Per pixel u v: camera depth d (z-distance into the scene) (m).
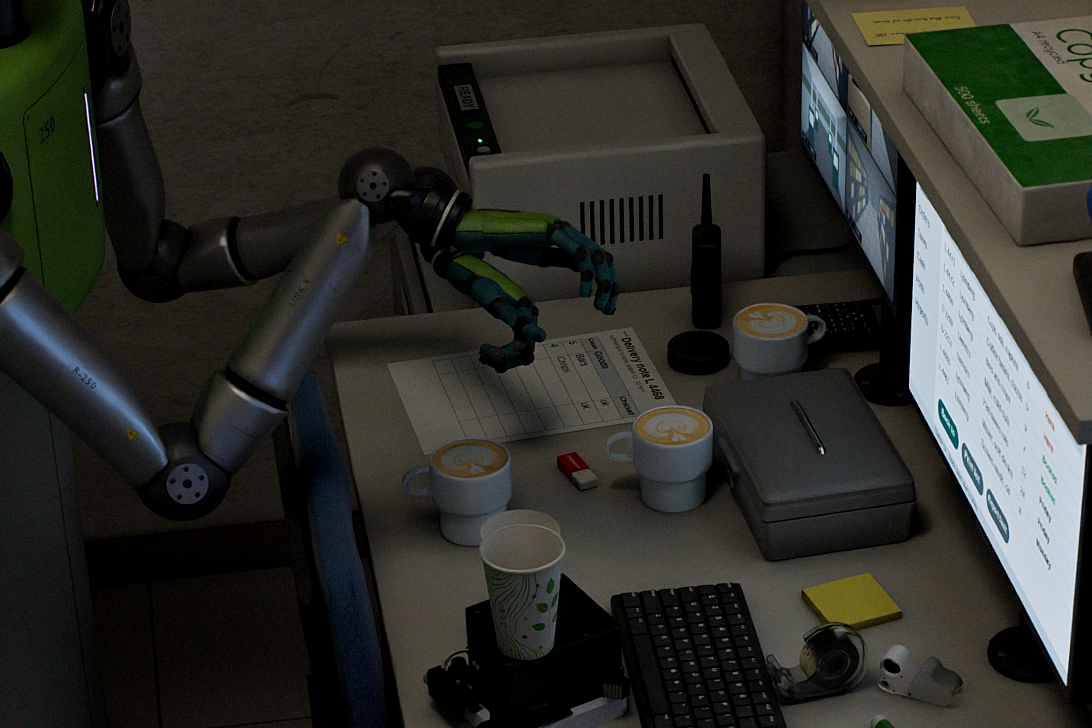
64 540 3.056
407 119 4.033
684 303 3.504
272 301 2.737
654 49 3.783
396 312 3.924
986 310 2.676
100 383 2.688
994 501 2.716
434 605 2.968
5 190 2.712
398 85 4.005
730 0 4.022
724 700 2.779
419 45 3.980
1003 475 2.676
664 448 3.056
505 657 2.722
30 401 2.951
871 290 3.519
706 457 3.081
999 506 2.701
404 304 3.742
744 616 2.907
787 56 4.047
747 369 3.276
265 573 4.344
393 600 2.978
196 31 3.916
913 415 3.265
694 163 3.500
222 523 4.312
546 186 3.483
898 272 2.996
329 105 4.003
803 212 3.790
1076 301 2.131
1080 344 2.076
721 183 3.519
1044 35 2.423
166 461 2.716
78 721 3.161
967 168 2.306
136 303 4.107
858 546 3.032
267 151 4.023
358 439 3.253
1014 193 2.197
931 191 2.311
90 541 4.286
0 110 2.695
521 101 3.696
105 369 2.694
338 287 2.728
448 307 3.594
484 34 3.988
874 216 3.065
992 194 2.251
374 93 4.005
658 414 3.114
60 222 2.834
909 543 3.042
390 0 3.940
